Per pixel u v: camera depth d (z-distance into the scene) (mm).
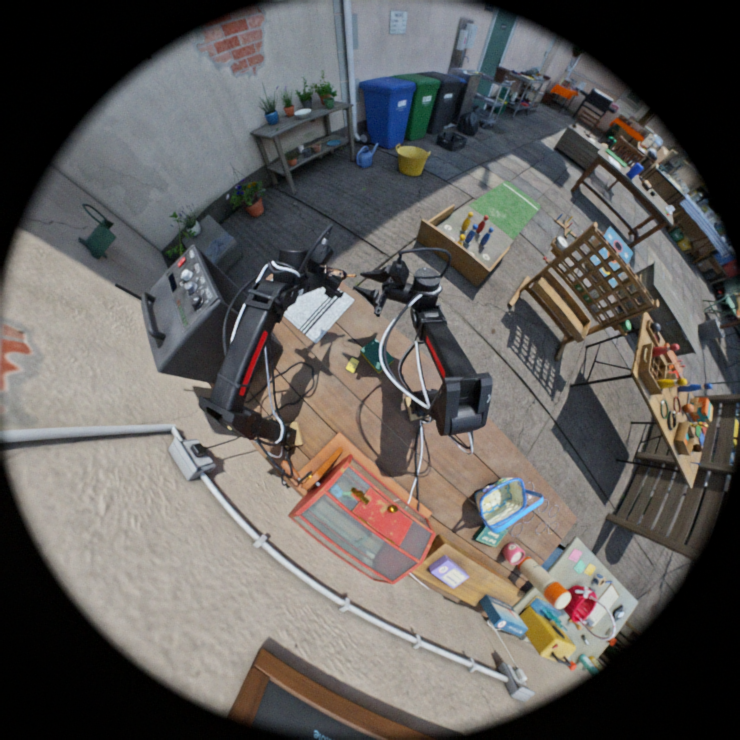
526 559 612
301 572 417
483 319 1611
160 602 142
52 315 236
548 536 650
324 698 138
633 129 2153
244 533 428
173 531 264
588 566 584
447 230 1714
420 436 755
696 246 1908
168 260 1550
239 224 1821
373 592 527
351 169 1953
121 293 586
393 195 1853
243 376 344
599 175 2328
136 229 1080
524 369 1542
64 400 202
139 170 780
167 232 1377
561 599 356
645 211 2224
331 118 1576
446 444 748
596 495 1304
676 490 790
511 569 628
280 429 577
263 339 377
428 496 715
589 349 1574
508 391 1514
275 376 787
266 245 1748
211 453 589
